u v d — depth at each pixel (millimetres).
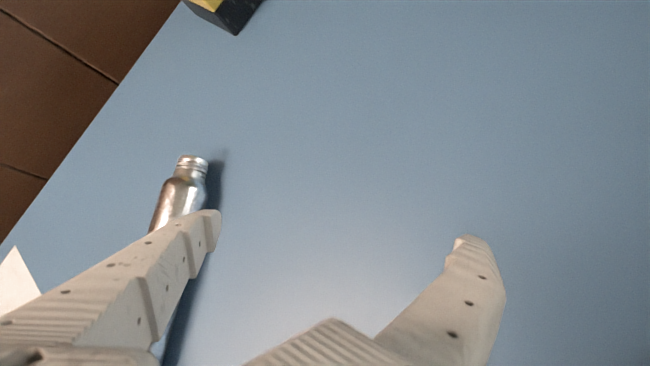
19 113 446
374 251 248
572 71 233
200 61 371
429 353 61
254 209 295
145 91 391
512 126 237
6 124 443
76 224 373
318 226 270
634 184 204
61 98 467
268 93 325
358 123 281
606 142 214
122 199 358
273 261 276
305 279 262
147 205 343
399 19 294
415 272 235
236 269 286
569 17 243
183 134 351
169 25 408
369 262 248
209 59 367
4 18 393
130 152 373
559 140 224
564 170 219
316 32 323
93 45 461
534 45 246
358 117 283
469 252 90
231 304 279
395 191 255
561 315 199
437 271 230
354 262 252
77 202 383
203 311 287
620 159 209
